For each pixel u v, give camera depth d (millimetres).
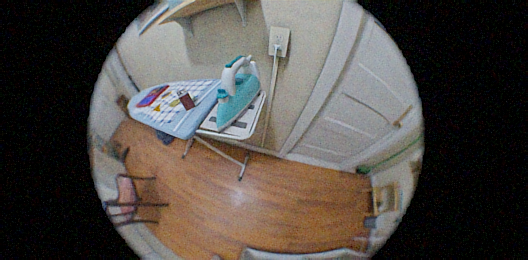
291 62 330
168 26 199
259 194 878
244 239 608
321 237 560
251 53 340
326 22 145
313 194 857
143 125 1366
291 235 623
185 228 590
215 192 864
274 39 248
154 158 996
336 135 691
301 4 122
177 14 117
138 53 294
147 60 375
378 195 509
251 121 276
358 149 697
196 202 779
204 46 330
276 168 1040
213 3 129
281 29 210
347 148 766
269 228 679
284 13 170
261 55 339
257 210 785
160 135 988
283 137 798
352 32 118
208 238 575
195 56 380
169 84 435
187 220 648
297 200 834
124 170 681
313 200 819
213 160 1067
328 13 112
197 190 854
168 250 356
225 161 1069
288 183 942
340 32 144
